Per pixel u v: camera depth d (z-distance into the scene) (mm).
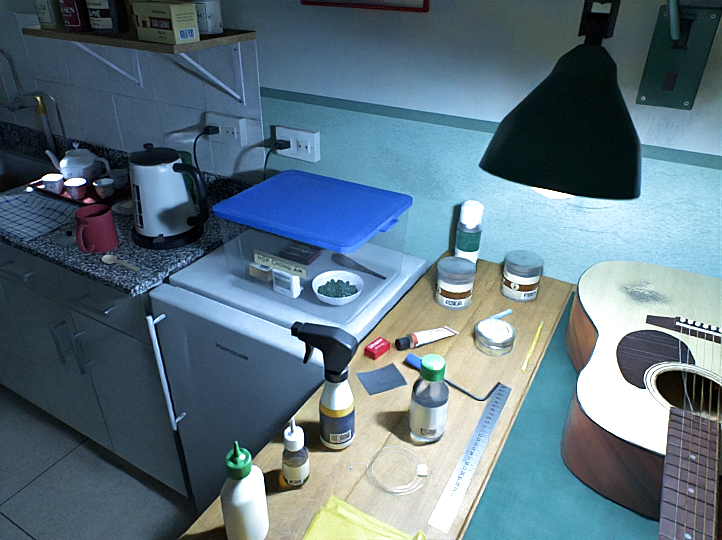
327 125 1352
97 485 1744
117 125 1761
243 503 609
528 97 547
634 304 925
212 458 1391
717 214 1002
